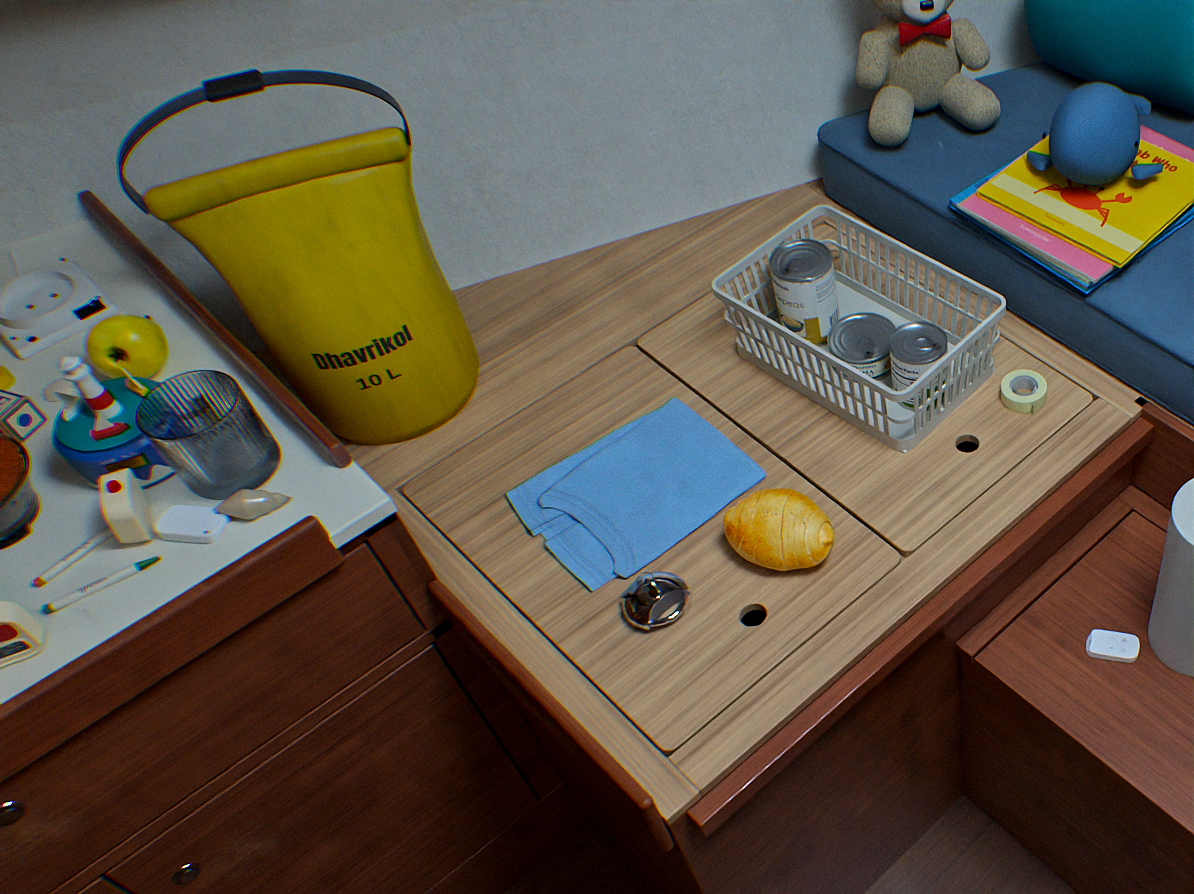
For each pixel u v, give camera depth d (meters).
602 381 1.448
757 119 1.630
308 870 1.311
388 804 1.350
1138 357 1.401
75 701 0.976
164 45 1.298
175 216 1.166
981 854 1.667
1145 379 1.416
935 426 1.402
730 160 1.637
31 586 1.040
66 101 1.287
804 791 1.299
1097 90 1.381
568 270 1.573
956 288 1.423
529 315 1.519
